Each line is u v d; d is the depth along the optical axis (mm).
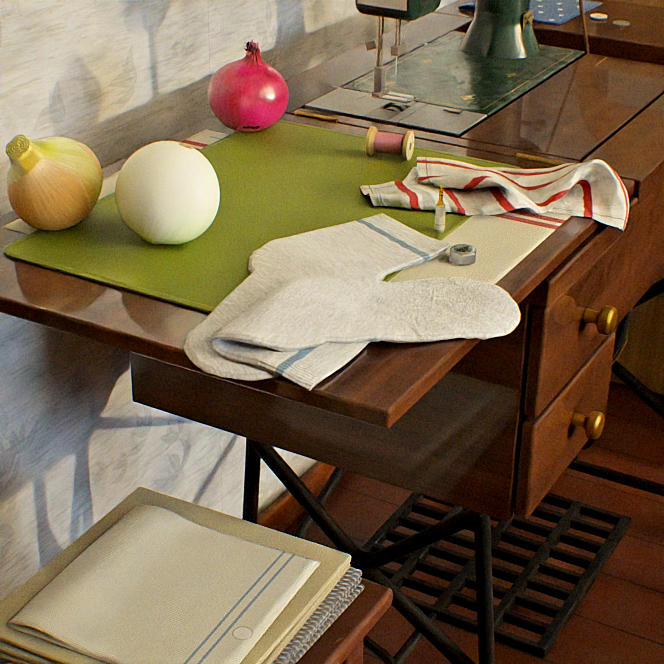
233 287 1026
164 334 960
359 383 900
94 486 1598
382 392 890
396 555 1436
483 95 1476
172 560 1221
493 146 1332
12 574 1499
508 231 1138
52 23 1342
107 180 1231
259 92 1307
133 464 1661
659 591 1926
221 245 1098
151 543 1234
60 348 1478
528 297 1101
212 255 1079
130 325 972
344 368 919
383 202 1169
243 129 1334
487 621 1410
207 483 1834
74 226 1129
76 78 1394
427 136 1356
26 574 1521
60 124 1389
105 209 1163
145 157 1058
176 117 1567
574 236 1132
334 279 1006
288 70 1763
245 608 1162
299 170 1257
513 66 1580
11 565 1493
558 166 1257
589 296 1206
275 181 1230
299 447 1299
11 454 1447
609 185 1192
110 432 1601
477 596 1403
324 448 1283
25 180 1076
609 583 1941
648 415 2369
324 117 1397
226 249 1090
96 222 1137
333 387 895
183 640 1124
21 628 1135
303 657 1163
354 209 1172
